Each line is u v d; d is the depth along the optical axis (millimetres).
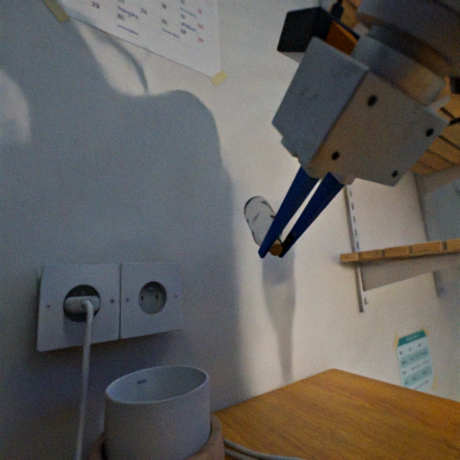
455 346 952
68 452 307
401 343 752
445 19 149
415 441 307
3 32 342
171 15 498
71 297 303
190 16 524
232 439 330
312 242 613
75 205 355
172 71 479
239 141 541
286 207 264
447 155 834
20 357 298
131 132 416
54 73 368
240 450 304
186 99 485
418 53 170
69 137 365
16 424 287
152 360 376
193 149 475
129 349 362
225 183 502
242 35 602
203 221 461
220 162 504
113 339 315
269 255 533
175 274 372
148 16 469
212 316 440
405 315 794
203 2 550
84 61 394
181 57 494
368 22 197
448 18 148
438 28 151
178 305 366
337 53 173
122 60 428
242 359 457
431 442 303
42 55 363
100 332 308
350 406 396
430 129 217
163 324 350
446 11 147
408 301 819
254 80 598
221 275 463
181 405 238
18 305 305
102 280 319
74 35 392
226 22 580
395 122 195
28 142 337
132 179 404
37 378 303
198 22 533
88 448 318
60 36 381
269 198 560
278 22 690
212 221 472
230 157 520
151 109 442
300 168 246
